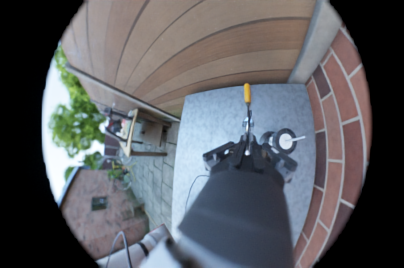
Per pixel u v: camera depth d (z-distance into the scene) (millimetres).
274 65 276
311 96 222
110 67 318
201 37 240
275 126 282
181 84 552
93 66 253
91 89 516
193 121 490
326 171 120
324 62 110
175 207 418
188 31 218
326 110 143
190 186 406
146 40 231
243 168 79
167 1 116
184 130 509
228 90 424
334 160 95
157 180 1711
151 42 245
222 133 391
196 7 142
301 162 198
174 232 373
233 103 396
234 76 418
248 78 406
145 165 2126
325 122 150
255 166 67
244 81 437
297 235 109
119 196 1849
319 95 171
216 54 308
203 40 252
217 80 477
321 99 163
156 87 596
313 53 123
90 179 1514
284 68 265
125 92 665
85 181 1240
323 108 157
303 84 233
